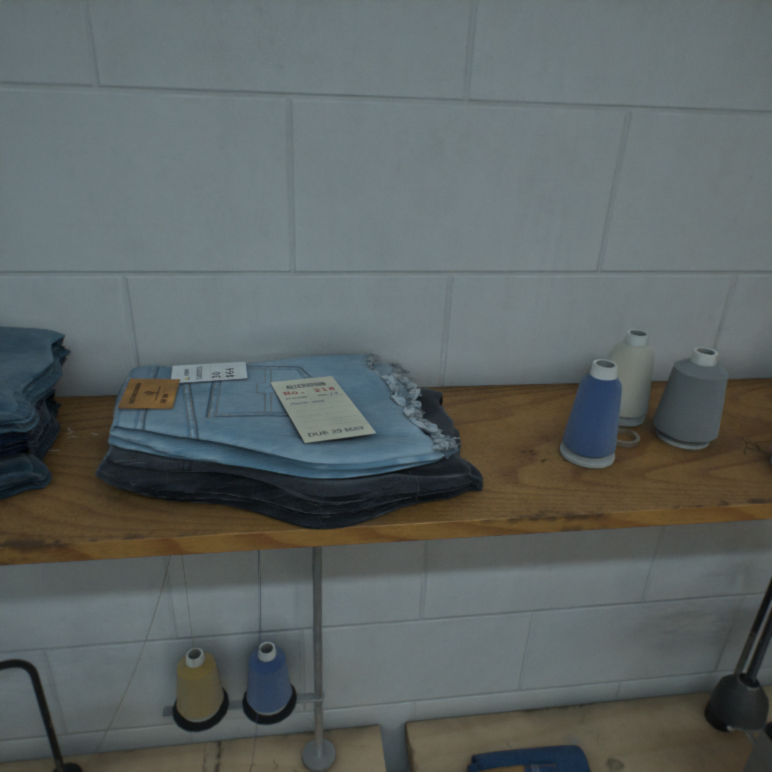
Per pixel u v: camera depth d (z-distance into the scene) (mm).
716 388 740
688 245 863
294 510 619
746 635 1240
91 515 619
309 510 607
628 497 681
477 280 844
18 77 674
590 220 829
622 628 1182
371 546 1016
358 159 757
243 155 738
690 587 1159
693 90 775
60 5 652
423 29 706
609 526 664
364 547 1015
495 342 888
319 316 836
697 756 1172
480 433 790
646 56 751
